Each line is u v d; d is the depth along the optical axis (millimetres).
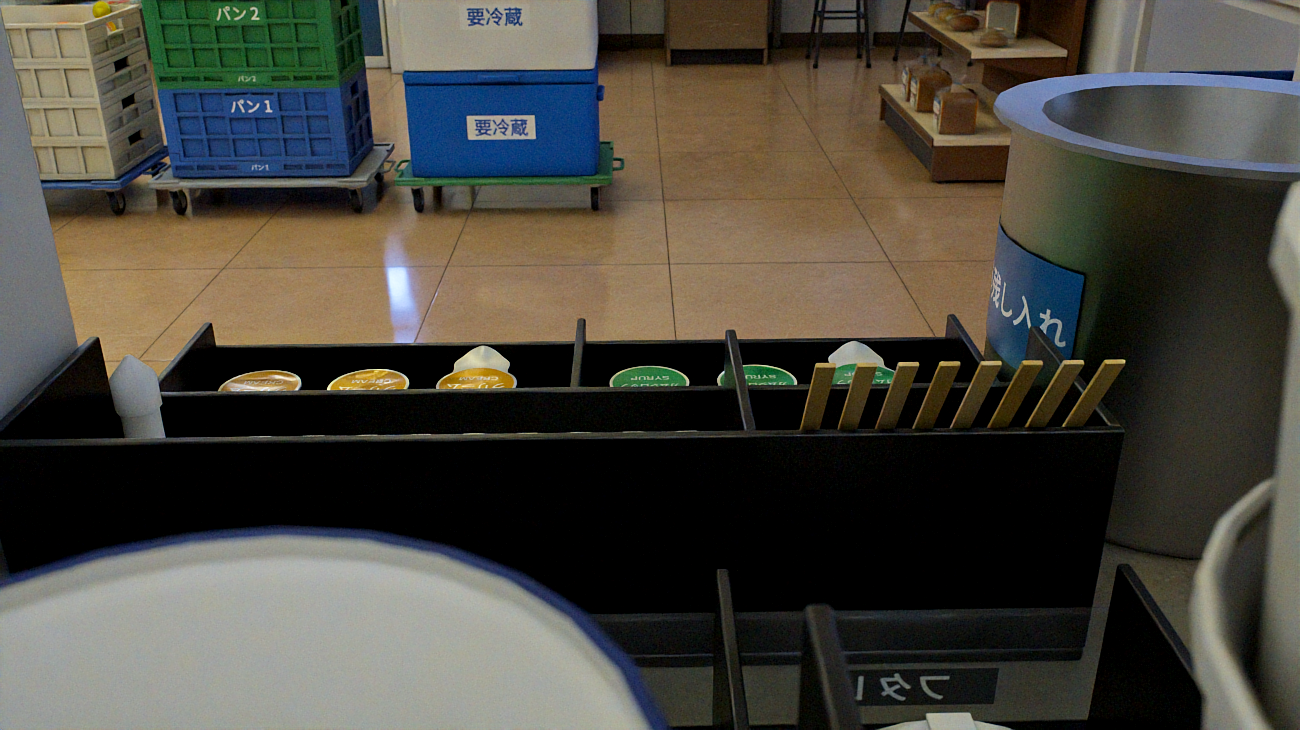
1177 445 438
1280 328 412
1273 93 507
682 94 5160
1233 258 405
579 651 98
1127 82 525
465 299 2907
